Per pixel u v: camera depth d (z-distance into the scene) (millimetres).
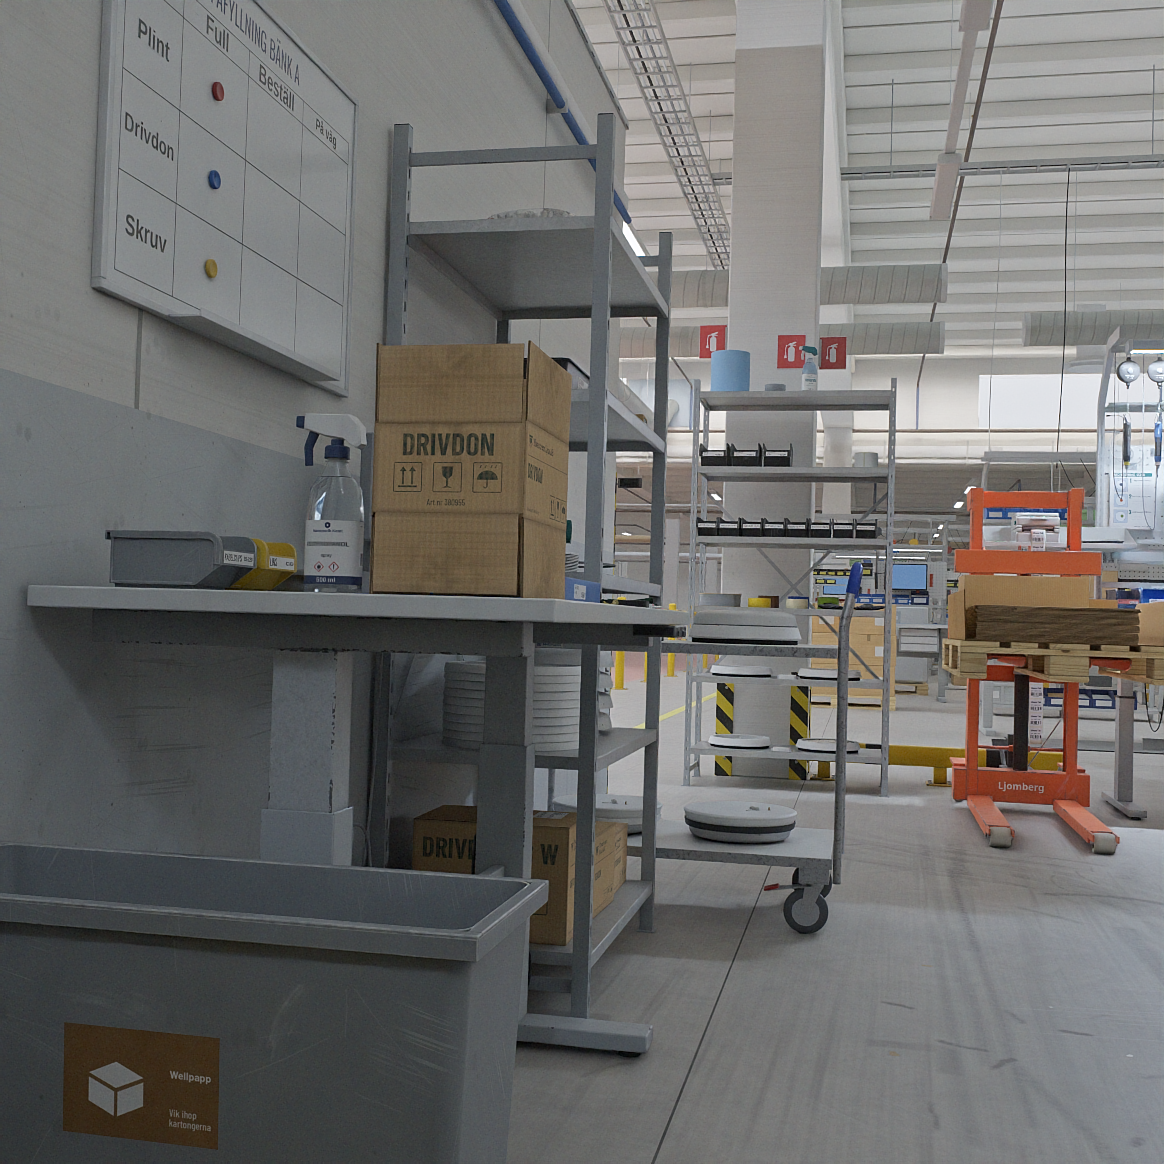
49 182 1740
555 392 1755
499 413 1622
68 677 1805
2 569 1662
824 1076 2507
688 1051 2629
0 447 1653
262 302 2328
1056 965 3399
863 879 4487
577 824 2800
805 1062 2584
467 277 3421
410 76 3073
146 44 1940
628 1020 2822
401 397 1650
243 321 2260
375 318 2892
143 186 1941
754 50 7549
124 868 1582
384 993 1252
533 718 2931
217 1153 1290
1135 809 6135
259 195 2308
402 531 1643
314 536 1802
